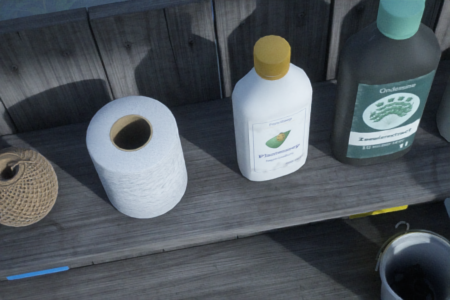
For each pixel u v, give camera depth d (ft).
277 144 2.617
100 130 2.560
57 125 3.012
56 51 2.622
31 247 2.749
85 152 2.942
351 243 4.248
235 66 2.881
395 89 2.413
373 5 2.710
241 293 4.129
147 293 4.154
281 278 4.162
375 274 4.149
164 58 2.760
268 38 2.305
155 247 2.761
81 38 2.586
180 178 2.724
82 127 3.001
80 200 2.837
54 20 2.519
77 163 2.919
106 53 2.677
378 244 4.237
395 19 2.178
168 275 4.201
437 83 3.030
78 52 2.647
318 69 2.995
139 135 2.695
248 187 2.832
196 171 2.877
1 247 2.754
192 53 2.763
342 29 2.799
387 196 2.787
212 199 2.814
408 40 2.274
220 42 2.739
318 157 2.883
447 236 4.243
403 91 2.433
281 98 2.405
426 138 2.904
